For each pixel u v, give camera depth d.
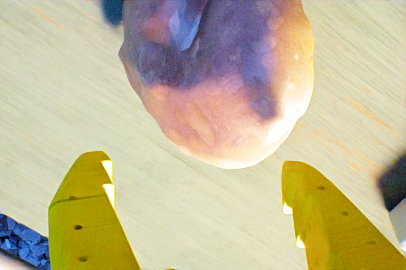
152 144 0.252
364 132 0.256
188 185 0.262
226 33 0.194
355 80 0.245
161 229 0.271
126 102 0.244
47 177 0.256
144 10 0.206
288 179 0.183
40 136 0.248
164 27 0.203
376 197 0.270
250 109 0.195
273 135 0.198
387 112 0.253
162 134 0.251
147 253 0.276
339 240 0.159
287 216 0.272
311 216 0.174
